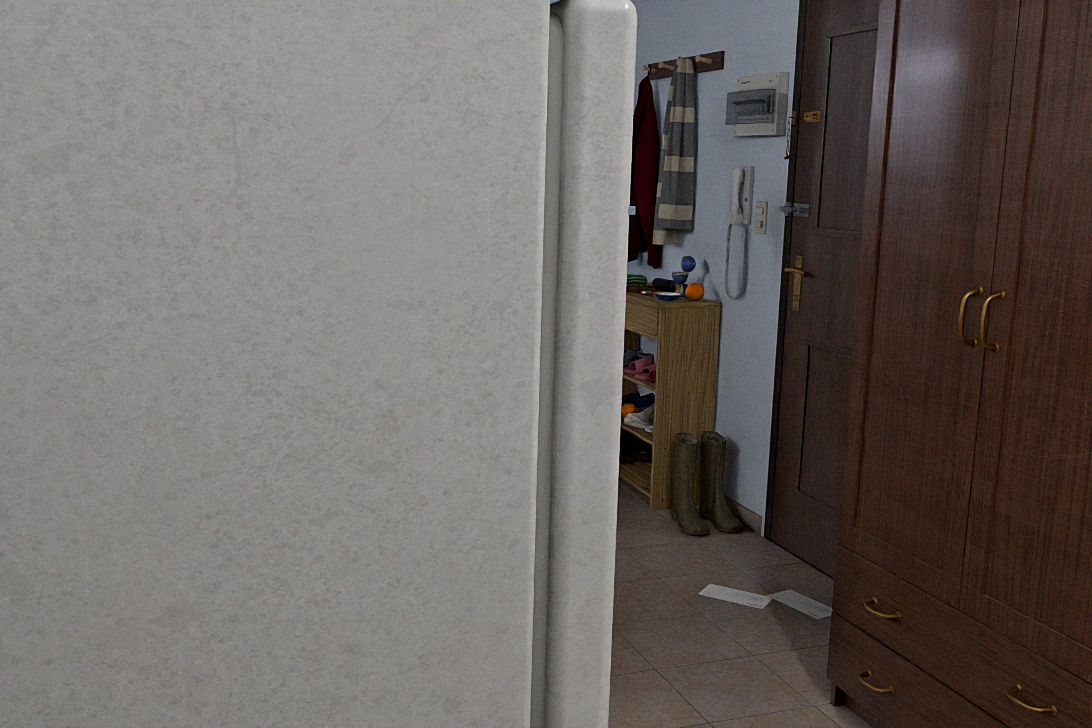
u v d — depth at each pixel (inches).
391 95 26.89
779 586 144.16
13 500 25.63
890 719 101.99
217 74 25.46
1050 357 82.66
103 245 25.30
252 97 25.81
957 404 92.42
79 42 24.38
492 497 29.72
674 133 177.98
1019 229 84.74
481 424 29.24
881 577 102.50
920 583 97.28
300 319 27.12
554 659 31.45
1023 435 85.51
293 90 26.10
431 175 27.58
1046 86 82.10
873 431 103.37
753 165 162.59
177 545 27.10
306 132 26.37
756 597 140.13
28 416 25.41
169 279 25.92
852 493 106.32
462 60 27.33
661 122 191.01
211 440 26.92
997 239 86.96
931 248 94.80
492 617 30.37
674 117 177.79
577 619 31.29
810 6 147.30
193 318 26.26
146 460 26.48
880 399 102.20
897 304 99.39
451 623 29.99
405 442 28.61
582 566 31.04
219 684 28.09
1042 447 83.72
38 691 26.60
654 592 140.94
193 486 26.97
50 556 26.13
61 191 24.80
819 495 149.38
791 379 154.92
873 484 103.66
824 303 146.67
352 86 26.54
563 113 28.88
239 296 26.53
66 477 25.93
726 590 142.20
